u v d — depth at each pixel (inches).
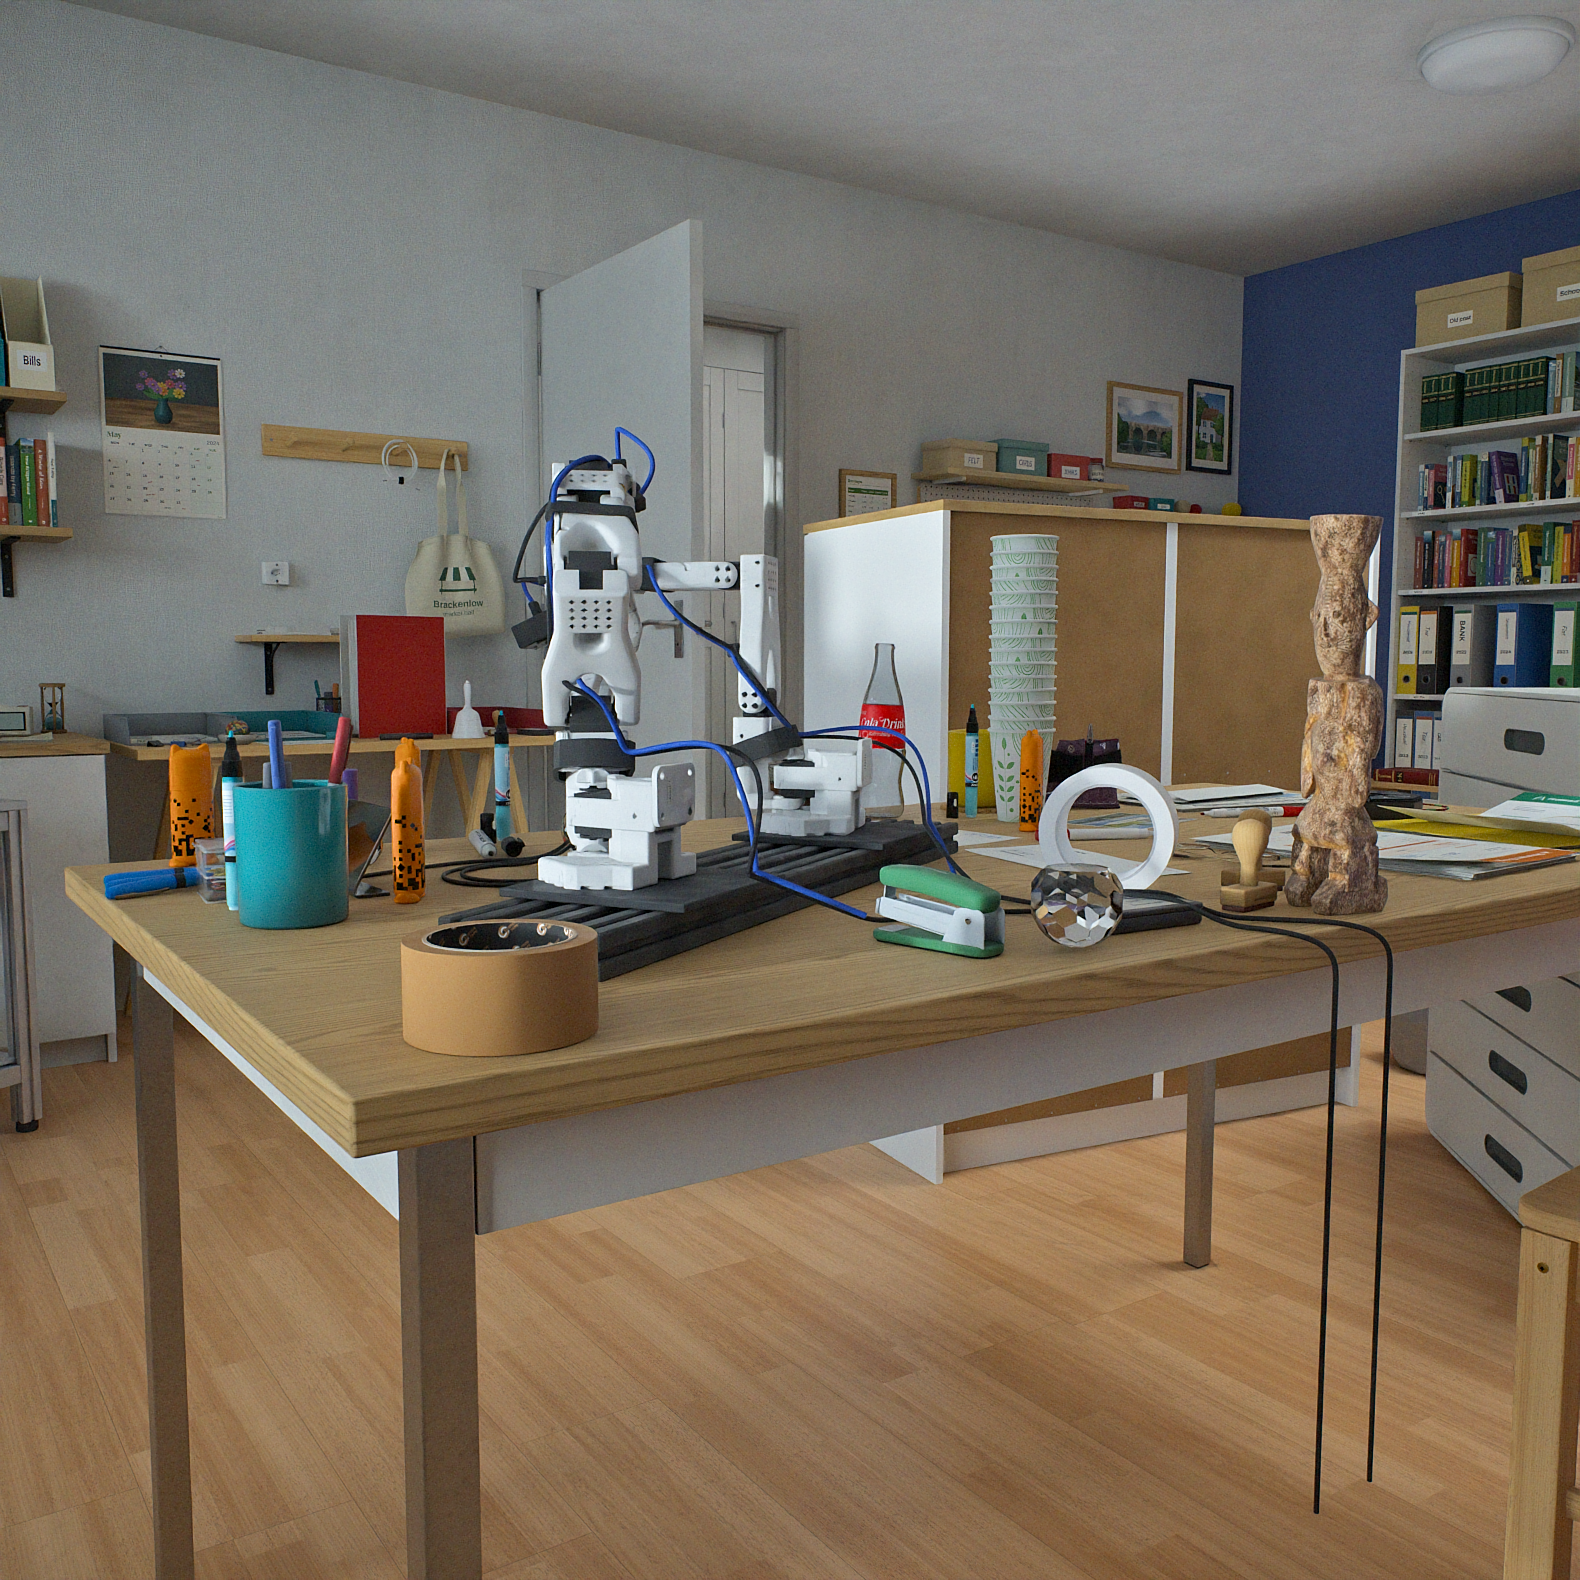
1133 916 39.80
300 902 40.13
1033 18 143.41
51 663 143.87
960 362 207.61
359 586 160.79
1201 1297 82.69
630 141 175.39
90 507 144.78
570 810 40.16
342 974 34.60
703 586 51.18
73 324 142.66
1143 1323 79.45
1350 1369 74.35
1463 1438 67.80
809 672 114.83
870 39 148.34
